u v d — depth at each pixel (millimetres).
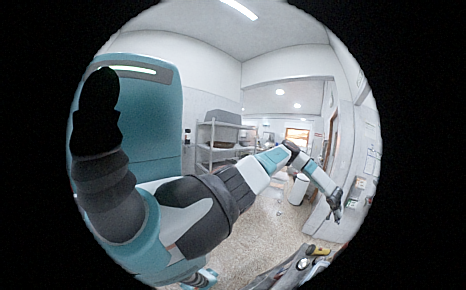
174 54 928
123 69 58
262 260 574
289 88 2425
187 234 62
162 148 135
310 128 4269
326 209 654
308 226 801
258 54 1355
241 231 1110
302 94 2476
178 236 56
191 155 1502
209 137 1655
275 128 6216
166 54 855
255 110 6363
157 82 111
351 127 448
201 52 1170
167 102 133
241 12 382
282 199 1374
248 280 302
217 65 1430
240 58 1600
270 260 544
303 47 647
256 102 4646
